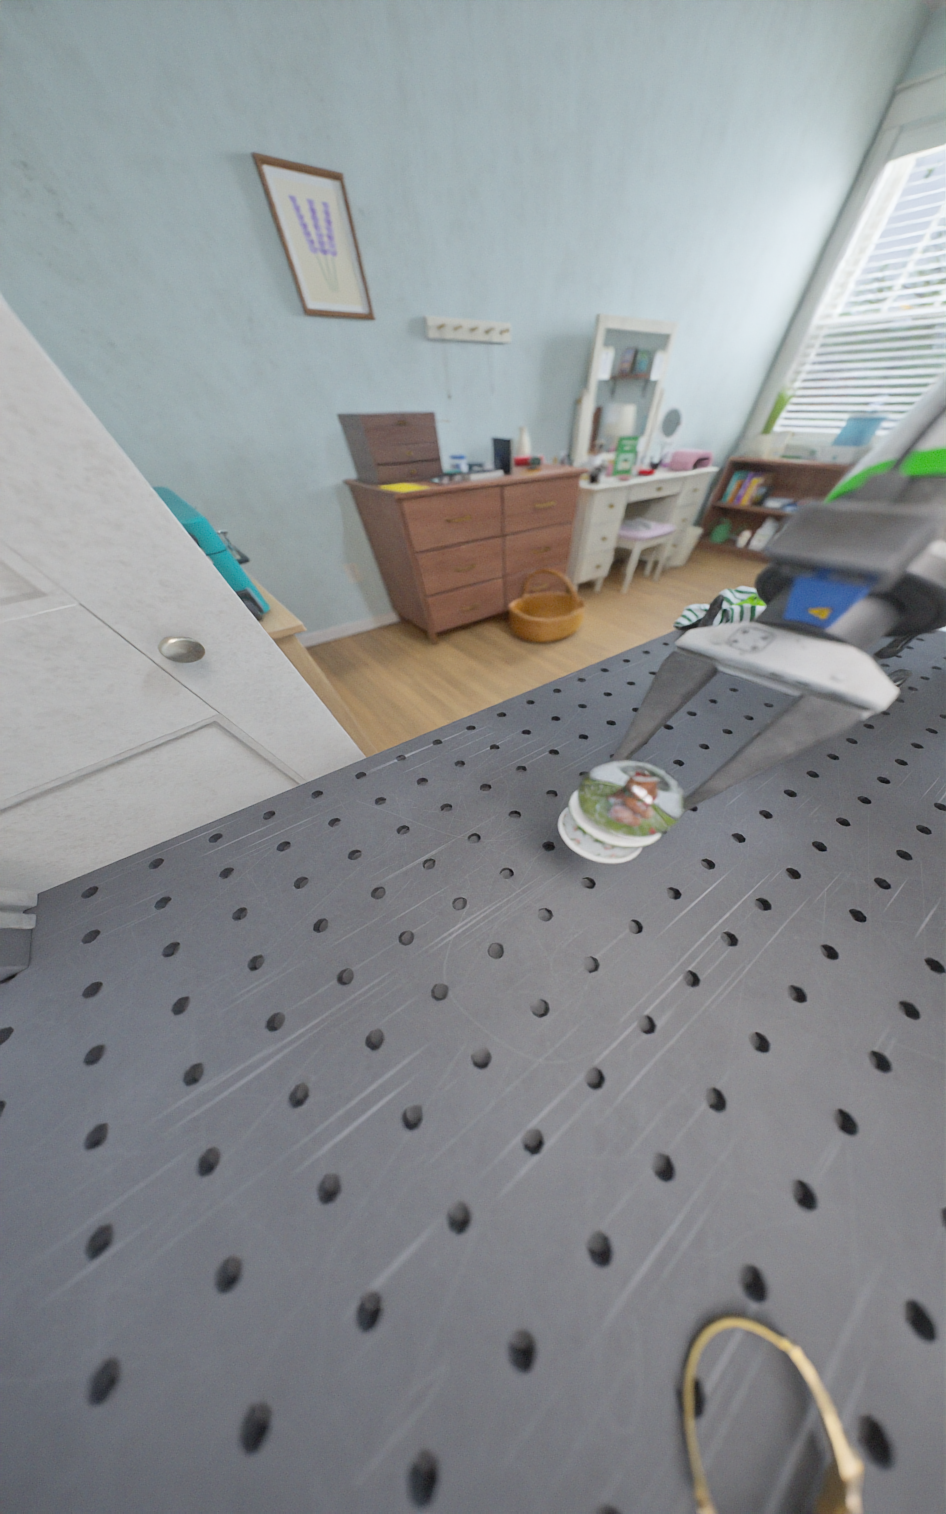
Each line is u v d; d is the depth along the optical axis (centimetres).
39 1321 16.5
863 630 18.3
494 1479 13.9
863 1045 23.1
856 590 15.4
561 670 177.6
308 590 177.5
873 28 140.5
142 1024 24.3
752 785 38.5
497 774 40.1
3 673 25.6
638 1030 23.8
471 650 193.0
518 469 165.3
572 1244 17.8
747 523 299.1
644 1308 16.5
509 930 28.3
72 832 36.7
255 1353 15.8
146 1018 24.5
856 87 151.3
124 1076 22.4
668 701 23.9
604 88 114.8
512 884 31.0
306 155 95.6
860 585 14.3
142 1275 17.3
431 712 155.0
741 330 204.8
